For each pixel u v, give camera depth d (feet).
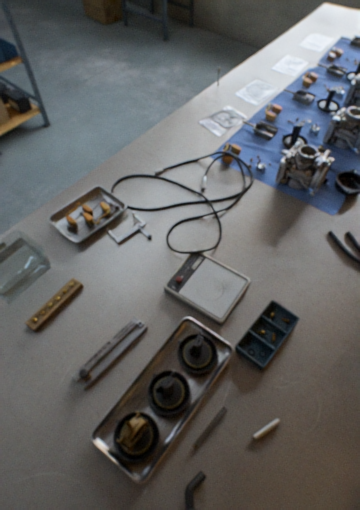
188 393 1.934
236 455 1.790
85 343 2.125
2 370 2.028
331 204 2.799
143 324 2.143
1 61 6.792
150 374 2.009
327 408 1.922
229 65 9.894
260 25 10.083
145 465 1.750
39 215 2.711
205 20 11.055
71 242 2.564
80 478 1.727
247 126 3.382
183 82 9.349
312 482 1.724
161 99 8.877
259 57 4.172
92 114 8.484
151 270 2.429
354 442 1.826
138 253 2.512
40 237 2.588
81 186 2.897
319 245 2.565
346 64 4.096
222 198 2.806
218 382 1.999
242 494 1.694
